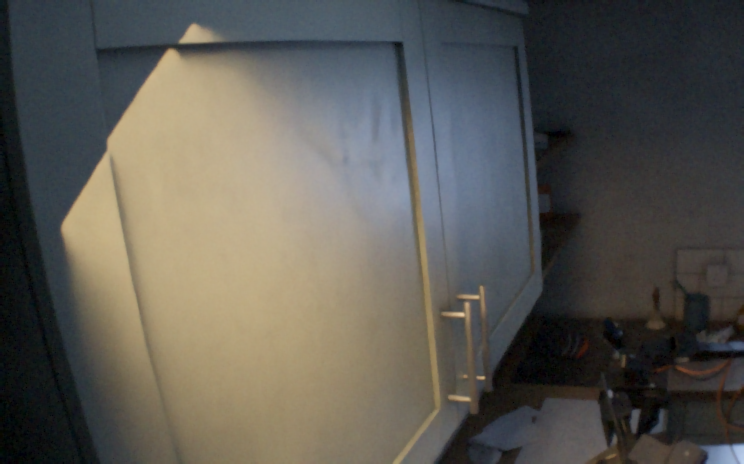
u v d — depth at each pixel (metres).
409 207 0.792
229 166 0.488
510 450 1.720
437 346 0.854
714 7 2.032
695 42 2.105
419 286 0.819
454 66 0.946
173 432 0.427
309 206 0.590
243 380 0.500
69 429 0.358
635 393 1.146
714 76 2.104
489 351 0.922
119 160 0.389
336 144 0.634
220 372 0.475
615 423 0.932
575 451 1.656
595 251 2.484
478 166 1.043
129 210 0.397
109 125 0.380
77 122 0.348
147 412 0.395
